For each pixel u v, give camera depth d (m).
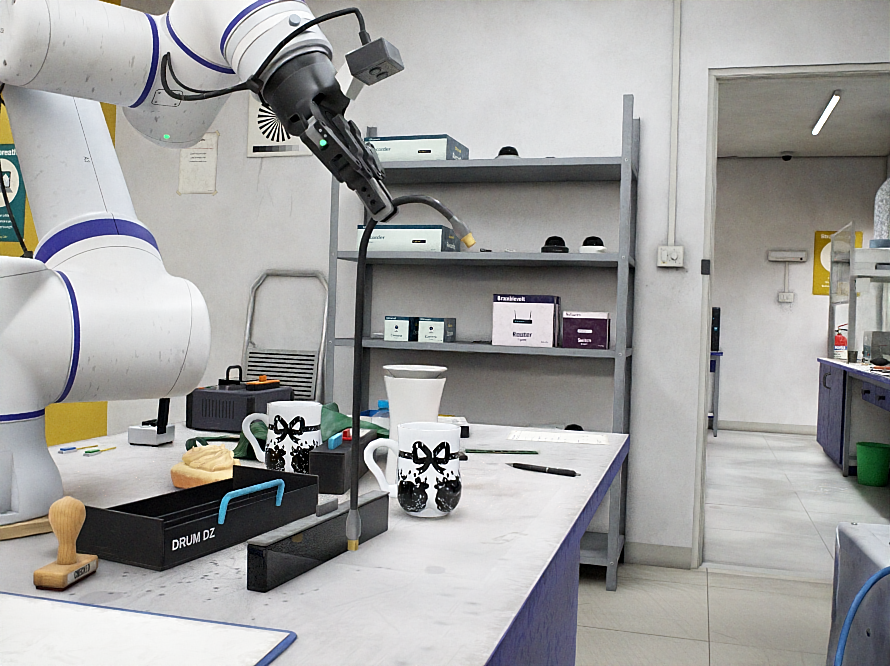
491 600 0.752
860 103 5.922
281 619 0.688
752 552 3.756
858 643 0.688
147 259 1.068
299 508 1.007
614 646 2.628
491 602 0.747
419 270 3.798
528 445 1.680
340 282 3.907
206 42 0.859
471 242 0.792
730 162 8.077
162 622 0.658
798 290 7.909
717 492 5.090
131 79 0.856
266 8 0.811
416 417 1.220
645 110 3.513
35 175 1.118
